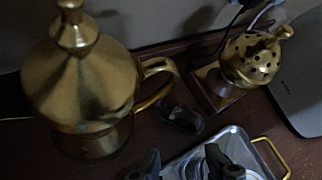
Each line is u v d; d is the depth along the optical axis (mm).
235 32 481
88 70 109
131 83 134
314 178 403
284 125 442
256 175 343
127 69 134
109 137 216
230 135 382
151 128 341
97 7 238
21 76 115
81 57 105
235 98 380
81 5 75
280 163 393
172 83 216
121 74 127
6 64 252
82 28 86
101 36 136
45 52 114
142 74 156
